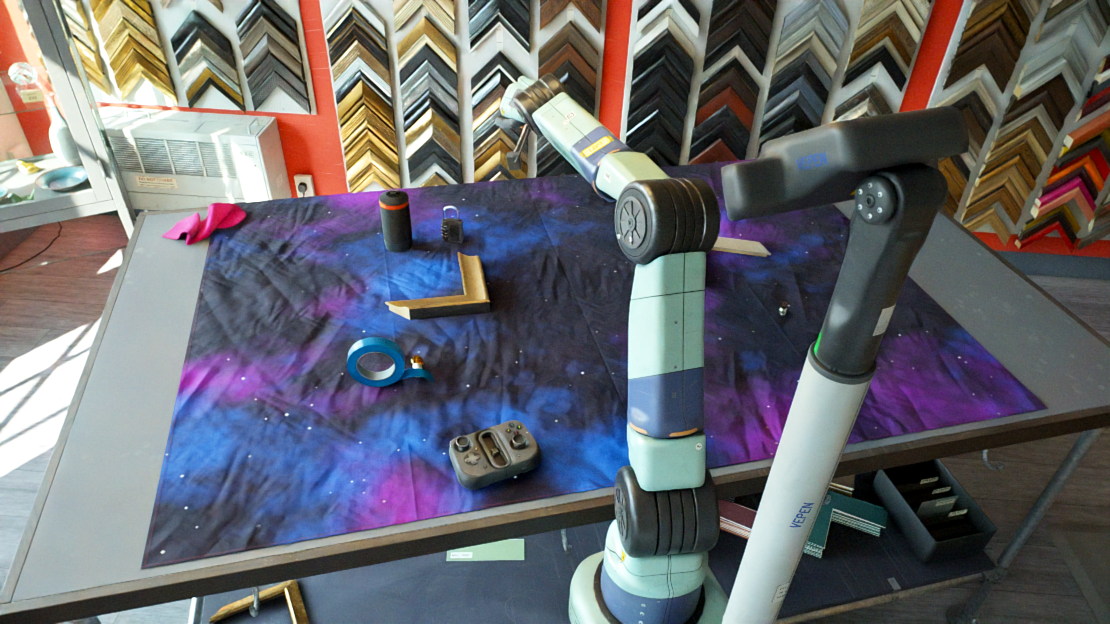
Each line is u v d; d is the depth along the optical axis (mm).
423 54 2793
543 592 1684
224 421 1247
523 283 1588
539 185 1930
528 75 2840
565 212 1827
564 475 1184
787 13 2646
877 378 1392
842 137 479
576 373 1372
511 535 1132
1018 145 2862
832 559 1779
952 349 1467
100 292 2909
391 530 1093
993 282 1660
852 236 535
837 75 2768
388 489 1149
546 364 1388
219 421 1246
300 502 1124
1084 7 2553
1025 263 3213
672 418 925
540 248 1697
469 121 2968
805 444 630
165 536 1069
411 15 2710
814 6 2611
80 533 1069
